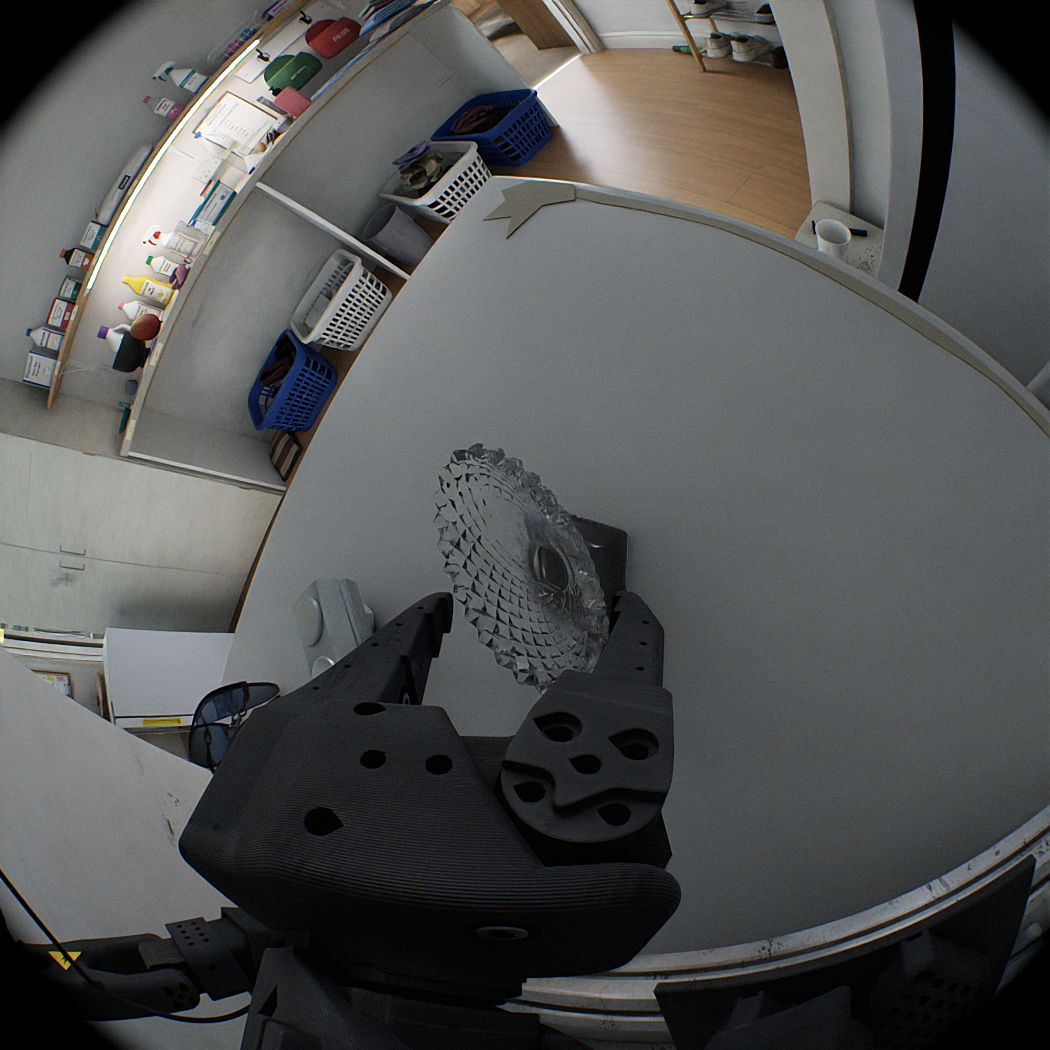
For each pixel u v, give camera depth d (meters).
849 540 0.111
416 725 0.051
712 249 0.144
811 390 0.121
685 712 0.130
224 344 1.580
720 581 0.132
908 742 0.088
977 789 0.065
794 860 0.098
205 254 0.970
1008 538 0.076
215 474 1.582
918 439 0.099
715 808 0.118
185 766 0.527
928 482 0.096
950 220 0.085
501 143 1.282
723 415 0.137
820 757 0.104
